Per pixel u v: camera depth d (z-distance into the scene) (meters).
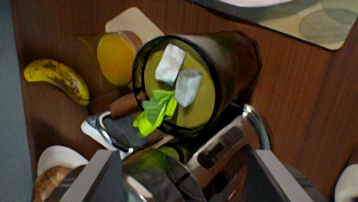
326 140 0.316
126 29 0.417
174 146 0.266
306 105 0.318
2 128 2.629
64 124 0.601
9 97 2.381
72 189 0.074
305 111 0.320
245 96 0.355
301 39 0.301
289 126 0.335
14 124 2.471
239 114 0.339
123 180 0.214
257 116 0.340
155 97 0.237
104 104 0.510
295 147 0.338
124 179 0.215
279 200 0.071
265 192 0.082
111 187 0.091
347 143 0.305
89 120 0.436
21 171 2.665
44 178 0.589
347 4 0.267
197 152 0.267
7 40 2.140
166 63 0.248
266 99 0.341
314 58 0.300
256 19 0.316
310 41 0.293
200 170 0.255
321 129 0.316
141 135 0.261
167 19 0.386
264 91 0.340
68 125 0.593
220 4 0.334
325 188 0.332
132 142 0.444
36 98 0.634
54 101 0.597
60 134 0.621
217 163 0.272
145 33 0.400
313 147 0.326
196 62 0.246
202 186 0.248
